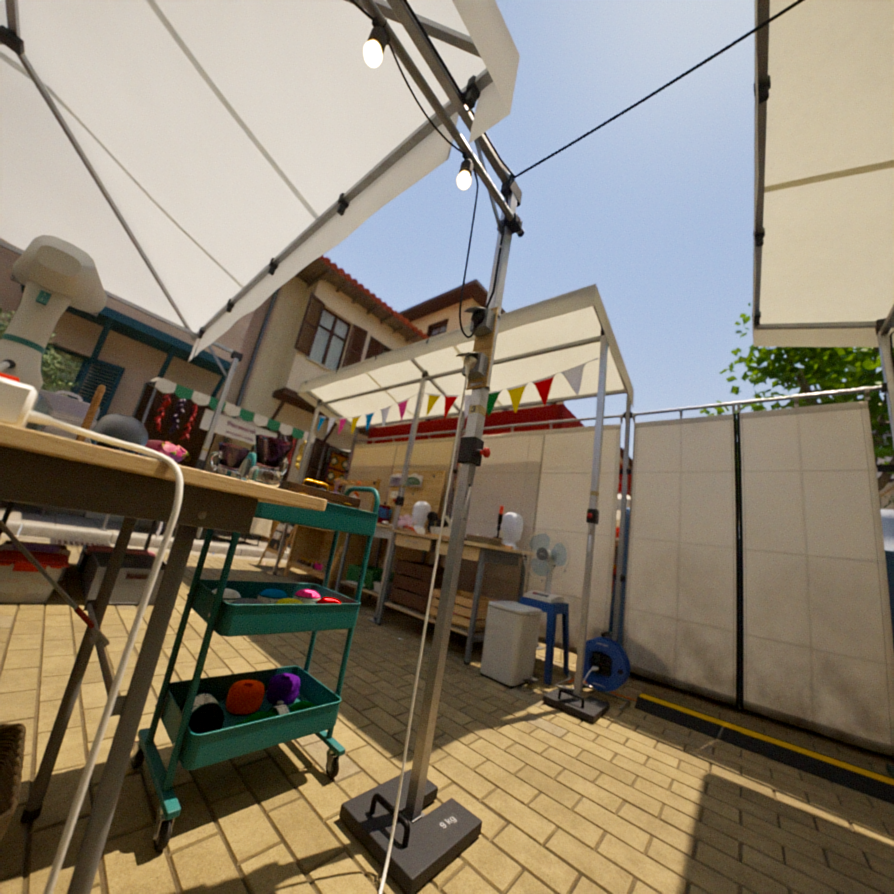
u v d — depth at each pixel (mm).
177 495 384
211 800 820
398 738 1236
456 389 3492
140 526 5291
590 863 825
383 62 1092
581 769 1222
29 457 356
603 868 815
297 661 1752
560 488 2864
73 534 3753
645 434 2551
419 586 2647
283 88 1243
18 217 2039
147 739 850
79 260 441
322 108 1256
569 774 1181
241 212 1776
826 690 1632
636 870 823
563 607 2281
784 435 2017
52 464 369
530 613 2022
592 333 2394
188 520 465
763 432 2087
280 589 1170
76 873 394
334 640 2190
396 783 948
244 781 907
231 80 1277
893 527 2021
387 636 2472
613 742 1454
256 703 985
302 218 1687
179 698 942
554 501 2864
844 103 1136
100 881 601
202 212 1863
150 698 1184
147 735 853
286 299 7680
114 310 5059
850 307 1887
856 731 1532
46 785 695
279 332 7554
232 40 1176
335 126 1292
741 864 884
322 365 7688
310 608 952
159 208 1948
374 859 746
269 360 7383
